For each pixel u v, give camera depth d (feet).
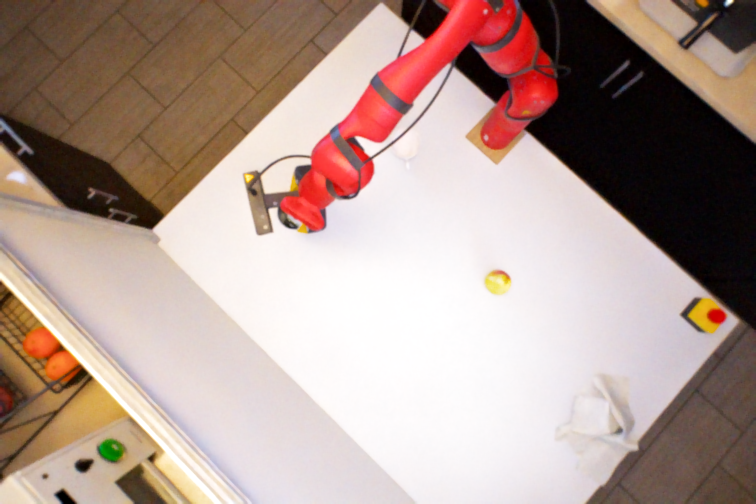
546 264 3.855
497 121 3.436
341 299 3.822
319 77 4.034
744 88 3.872
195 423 2.103
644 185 5.670
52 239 2.477
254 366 3.311
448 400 3.733
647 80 4.348
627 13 3.945
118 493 2.793
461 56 6.486
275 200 2.684
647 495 6.469
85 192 4.791
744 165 4.284
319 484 2.583
